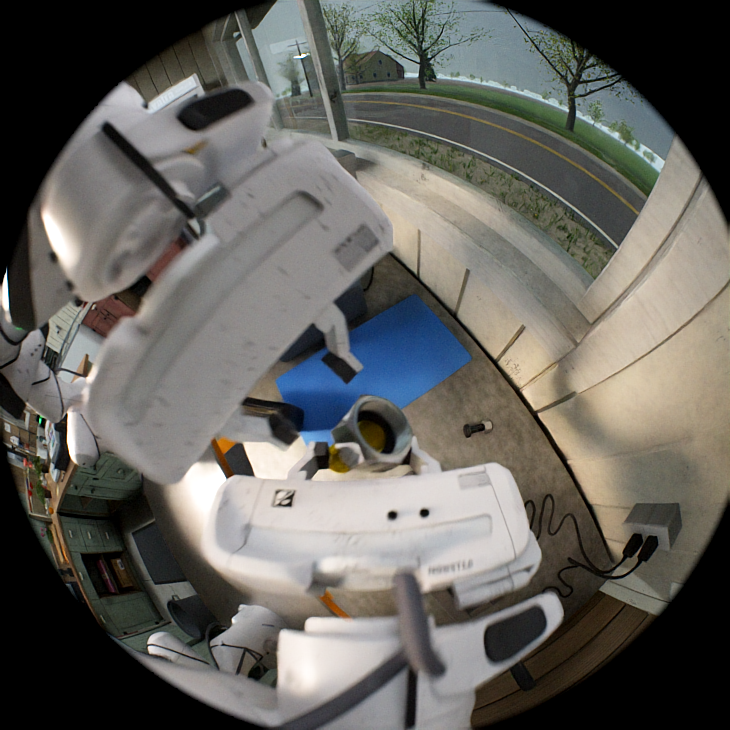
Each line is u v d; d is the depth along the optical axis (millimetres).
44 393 124
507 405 426
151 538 1074
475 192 323
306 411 466
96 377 53
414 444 181
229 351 96
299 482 140
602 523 282
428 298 534
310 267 104
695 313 61
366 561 84
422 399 453
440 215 361
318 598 396
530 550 92
